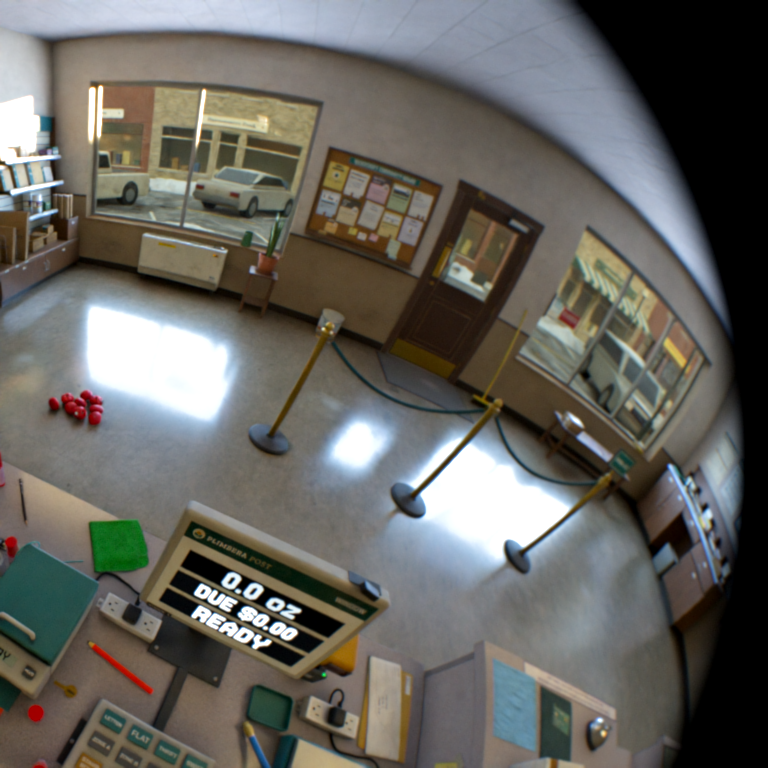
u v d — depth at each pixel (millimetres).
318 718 558
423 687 561
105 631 764
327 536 1830
